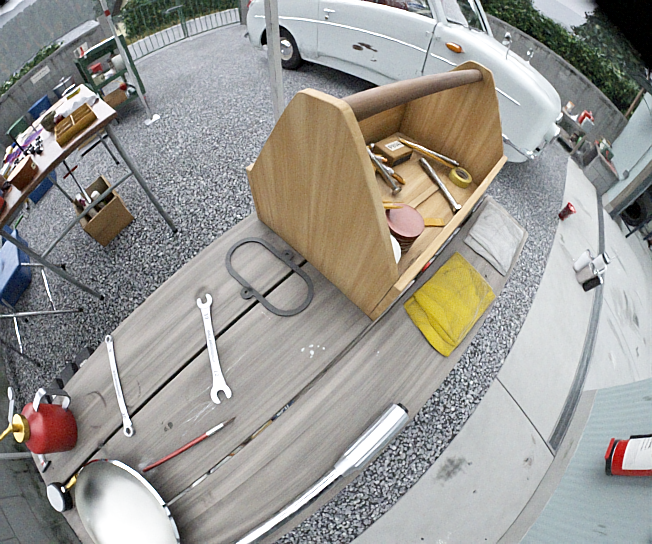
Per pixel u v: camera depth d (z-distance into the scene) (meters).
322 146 0.175
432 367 0.324
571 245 1.139
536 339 0.943
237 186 1.231
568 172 1.464
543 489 0.659
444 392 0.899
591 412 0.682
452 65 0.834
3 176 0.420
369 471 0.810
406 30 0.810
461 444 0.821
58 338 0.981
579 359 0.893
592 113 1.227
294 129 0.180
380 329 0.343
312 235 0.304
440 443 0.835
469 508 0.724
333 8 0.912
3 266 0.609
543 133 0.784
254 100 1.557
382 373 0.324
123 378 0.323
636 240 1.276
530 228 1.169
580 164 1.606
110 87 2.163
